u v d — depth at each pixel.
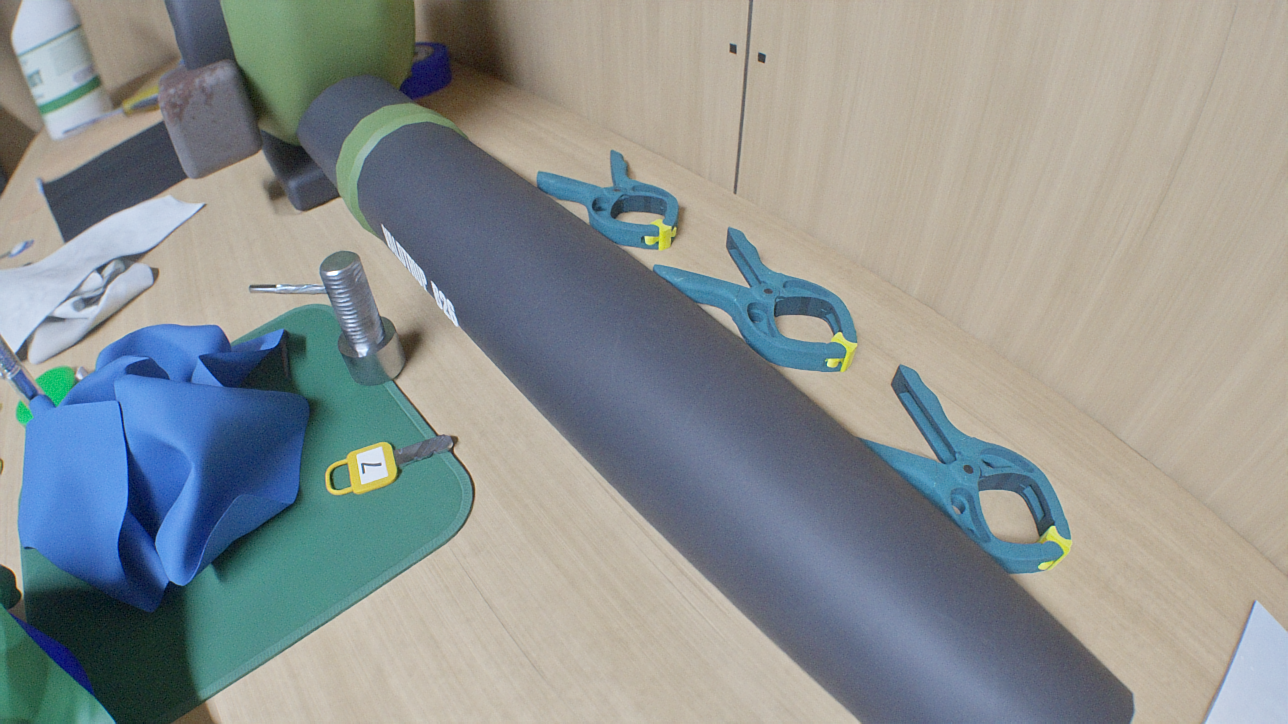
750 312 0.307
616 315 0.188
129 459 0.196
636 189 0.397
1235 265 0.171
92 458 0.192
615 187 0.391
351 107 0.328
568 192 0.399
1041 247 0.253
